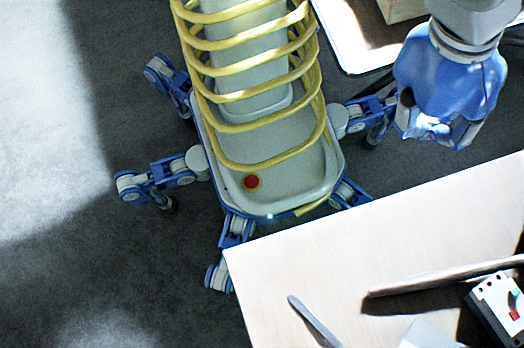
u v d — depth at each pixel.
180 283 1.910
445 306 0.907
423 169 1.888
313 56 1.449
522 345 0.869
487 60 0.577
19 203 2.078
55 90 2.185
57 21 2.272
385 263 0.942
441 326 0.899
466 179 0.958
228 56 1.457
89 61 2.198
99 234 2.000
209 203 1.971
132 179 1.765
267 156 1.686
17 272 2.006
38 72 2.219
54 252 2.006
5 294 1.990
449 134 0.662
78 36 2.237
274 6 1.332
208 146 1.722
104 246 1.985
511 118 1.886
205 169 1.727
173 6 1.283
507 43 1.691
